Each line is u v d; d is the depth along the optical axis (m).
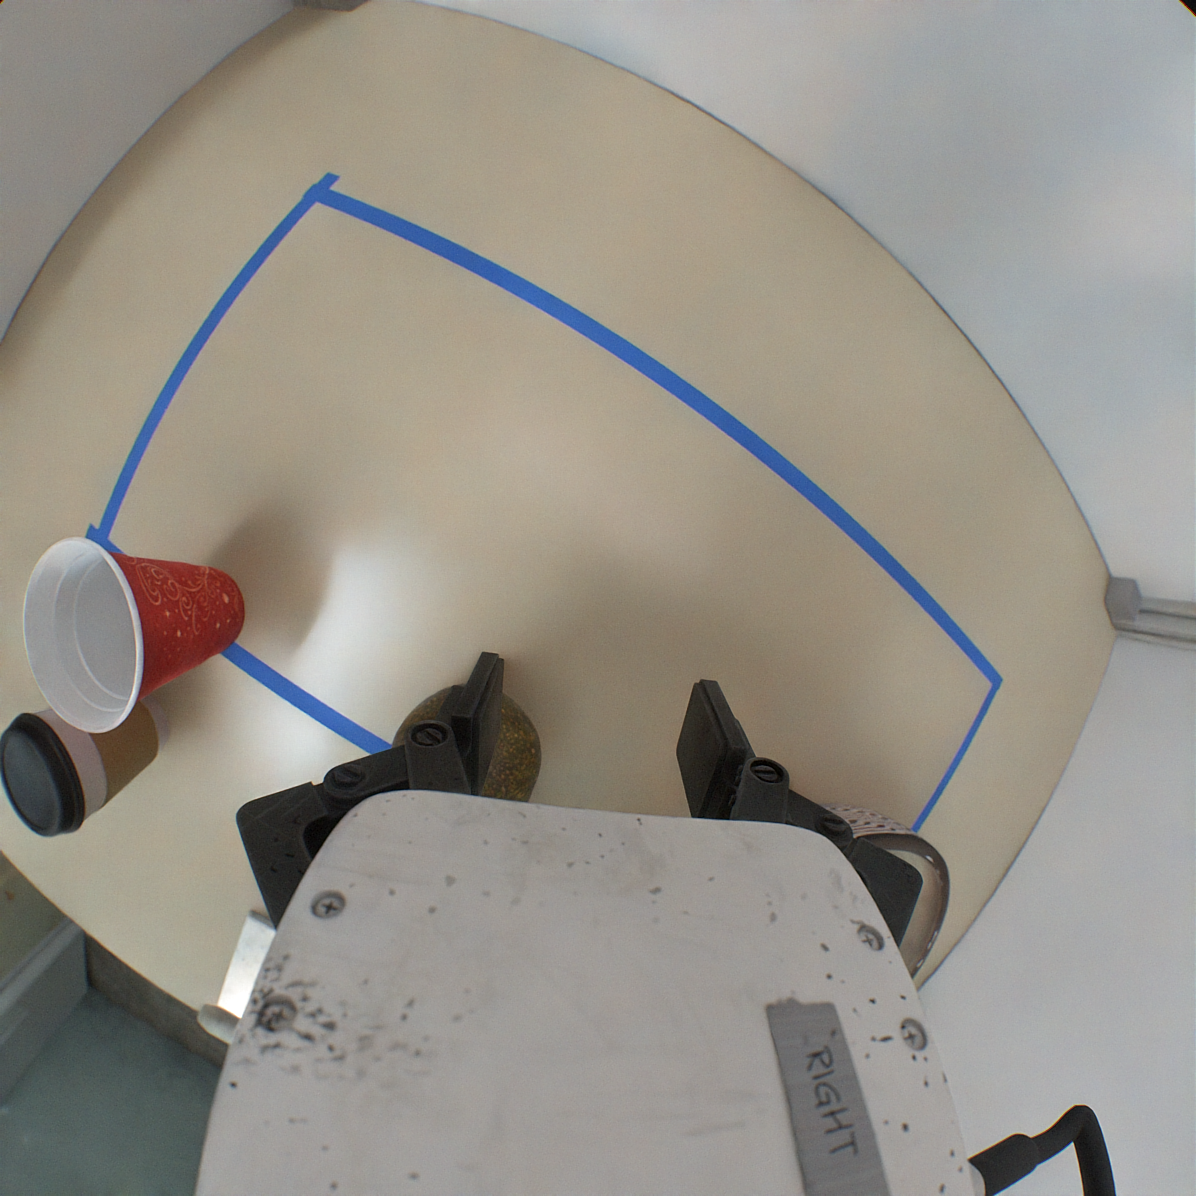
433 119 0.204
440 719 0.122
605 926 0.056
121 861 0.227
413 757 0.098
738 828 0.082
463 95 0.204
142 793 0.227
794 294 0.259
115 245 0.172
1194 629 0.252
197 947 0.244
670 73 0.206
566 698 0.266
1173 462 0.196
